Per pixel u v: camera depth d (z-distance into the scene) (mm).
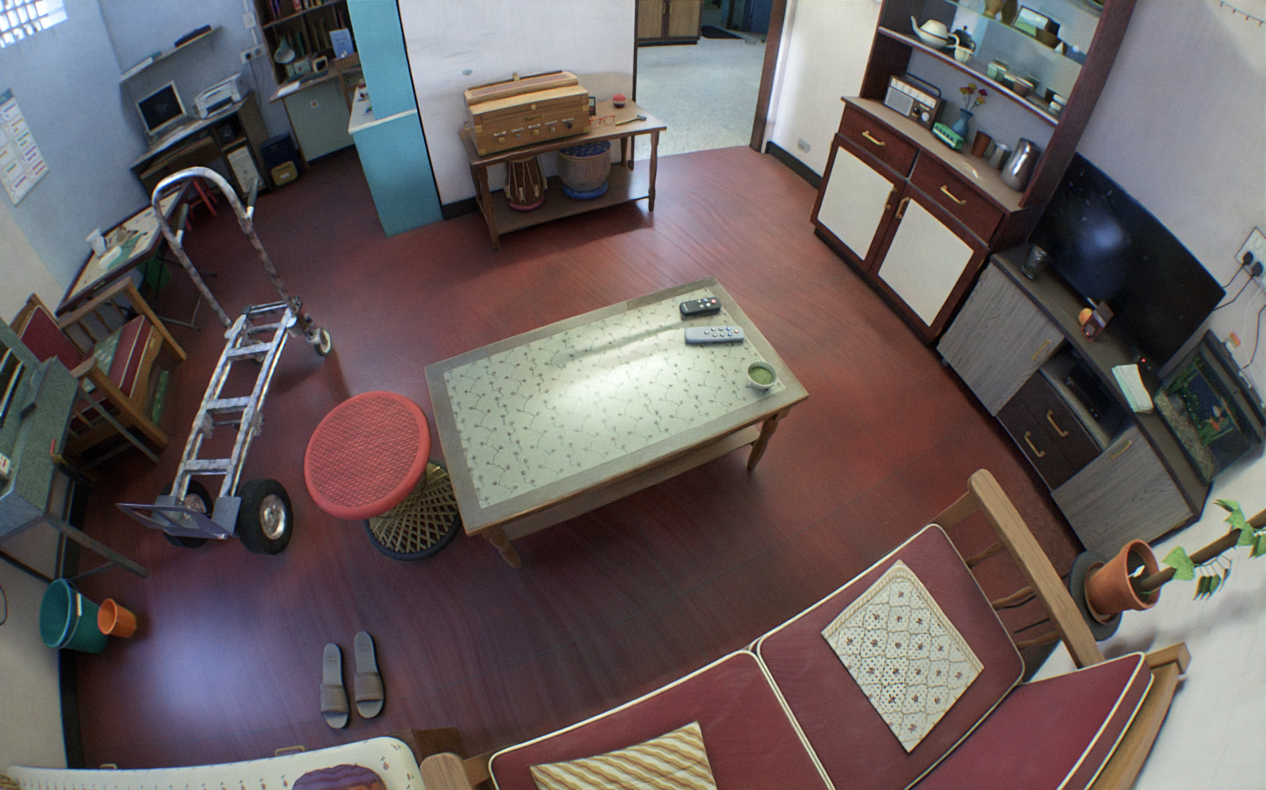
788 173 2776
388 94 1726
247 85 2366
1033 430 1414
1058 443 1310
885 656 829
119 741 712
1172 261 833
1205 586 427
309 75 2364
